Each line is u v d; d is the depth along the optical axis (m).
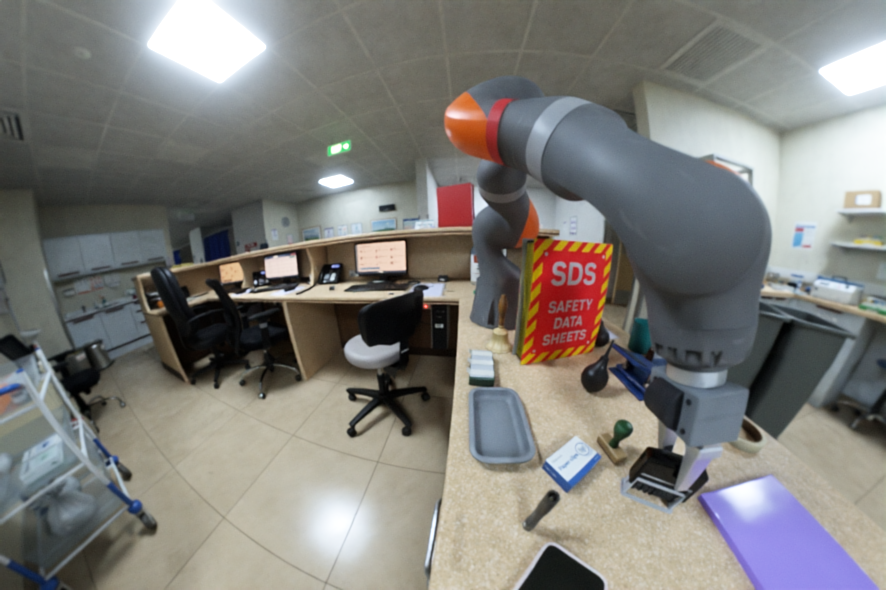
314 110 1.569
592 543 0.110
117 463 0.436
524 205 0.507
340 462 0.918
